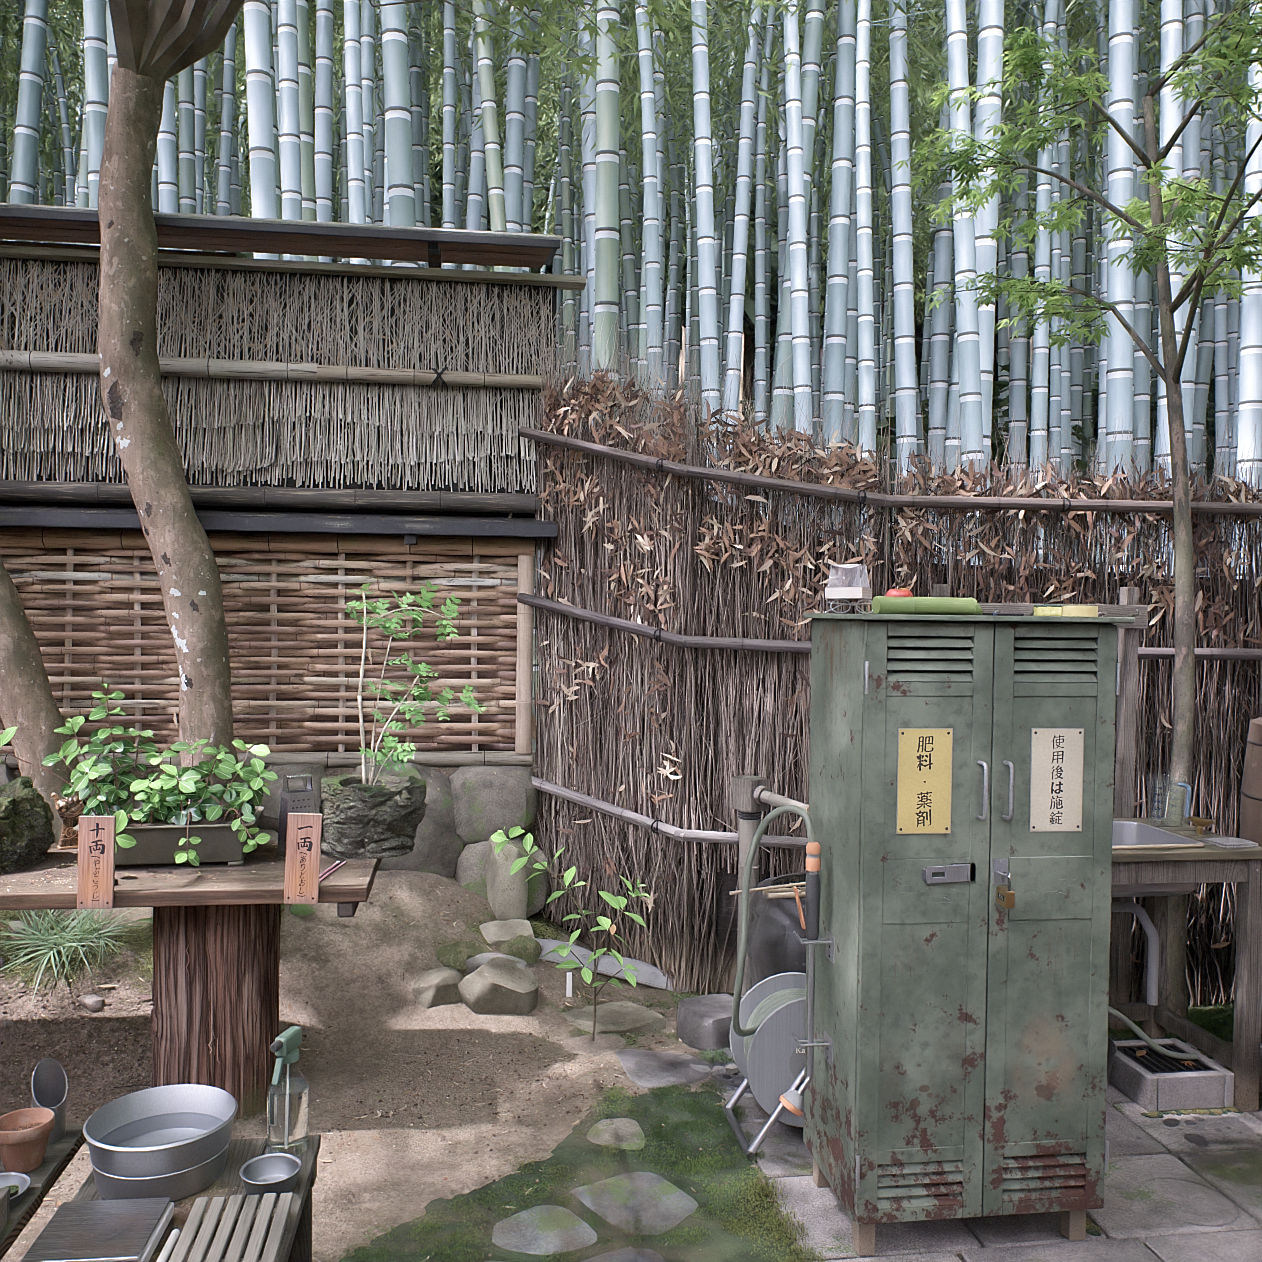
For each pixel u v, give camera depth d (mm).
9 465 4203
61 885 2871
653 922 4167
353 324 4371
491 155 6854
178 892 2832
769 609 3985
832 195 7158
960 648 2783
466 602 4446
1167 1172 2820
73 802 3281
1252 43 3699
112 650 4259
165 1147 1745
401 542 4332
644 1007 3844
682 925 4178
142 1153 1739
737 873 4105
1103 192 8893
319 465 4363
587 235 8403
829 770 2594
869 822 2370
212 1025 2979
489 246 4272
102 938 3702
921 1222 2575
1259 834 3294
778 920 3295
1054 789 2426
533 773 4450
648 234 5908
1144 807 3983
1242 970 3173
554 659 4390
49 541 4159
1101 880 2447
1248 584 4074
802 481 3932
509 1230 2517
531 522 4332
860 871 2387
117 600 4231
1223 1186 2754
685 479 4063
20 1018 3447
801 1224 2529
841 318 7135
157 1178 1752
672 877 4119
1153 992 3349
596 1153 2880
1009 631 2401
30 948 3633
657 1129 3014
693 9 6387
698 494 4088
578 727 4331
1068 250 8580
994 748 2404
